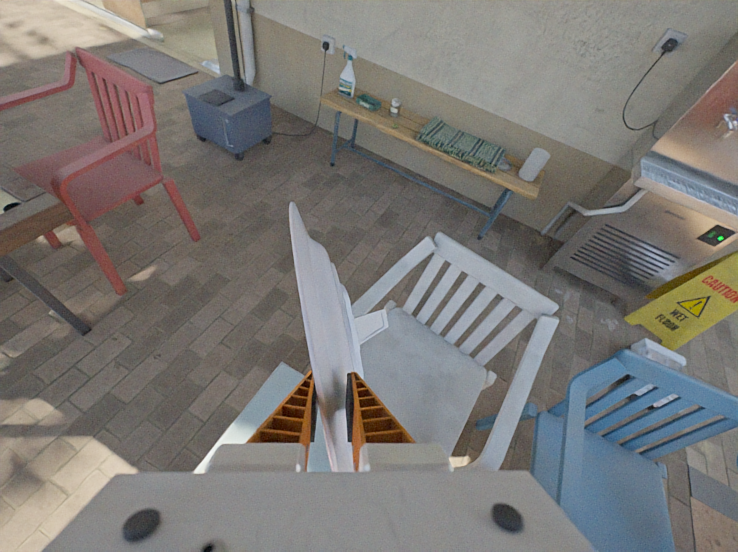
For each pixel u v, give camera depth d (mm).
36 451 1135
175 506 66
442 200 2405
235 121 2015
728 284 1661
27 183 920
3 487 1066
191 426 1263
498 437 799
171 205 1910
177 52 3026
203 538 59
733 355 1999
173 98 2569
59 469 1118
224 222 1905
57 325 1397
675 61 1512
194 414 1289
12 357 1294
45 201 895
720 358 1965
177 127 2359
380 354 1110
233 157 2271
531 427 1502
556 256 1997
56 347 1345
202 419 1284
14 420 1176
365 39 2088
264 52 2492
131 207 1848
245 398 1358
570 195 2125
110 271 1404
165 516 64
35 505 1054
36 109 2201
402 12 1895
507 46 1769
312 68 2392
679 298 1805
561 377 1689
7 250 852
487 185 2350
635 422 985
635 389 913
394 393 1038
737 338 2094
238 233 1875
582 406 875
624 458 1046
